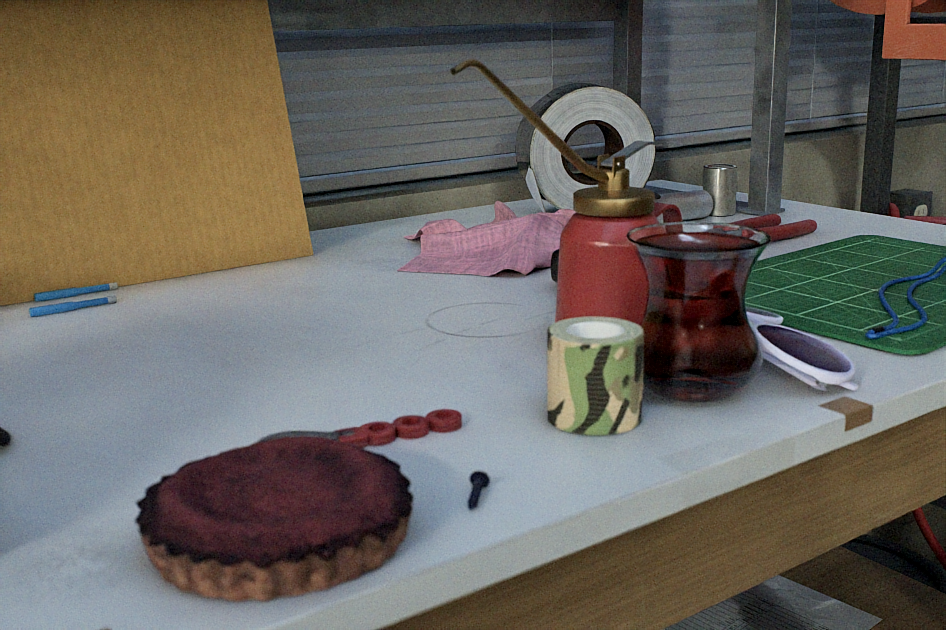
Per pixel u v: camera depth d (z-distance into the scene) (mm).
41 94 849
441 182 1245
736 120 1486
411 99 1174
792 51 1523
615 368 538
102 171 873
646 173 1119
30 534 457
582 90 1084
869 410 579
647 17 1348
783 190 1536
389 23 1058
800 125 1554
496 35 1222
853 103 1632
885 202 1541
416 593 420
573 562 513
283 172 962
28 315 798
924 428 675
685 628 1043
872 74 1501
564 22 1281
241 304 814
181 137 911
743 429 552
